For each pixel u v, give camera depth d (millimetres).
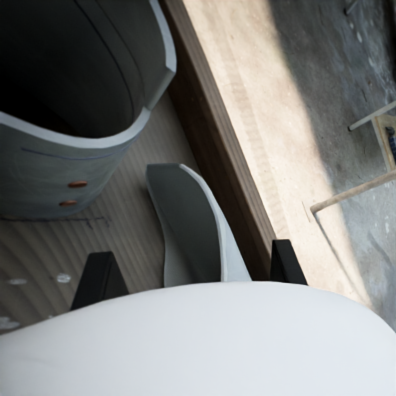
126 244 226
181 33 235
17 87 201
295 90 1751
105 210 217
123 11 138
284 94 1663
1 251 178
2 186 151
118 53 152
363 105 2477
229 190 270
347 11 2459
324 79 2042
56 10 156
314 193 1738
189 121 267
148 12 129
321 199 1784
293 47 1808
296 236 1556
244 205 266
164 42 127
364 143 2364
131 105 161
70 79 180
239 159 262
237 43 1432
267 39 1619
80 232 202
